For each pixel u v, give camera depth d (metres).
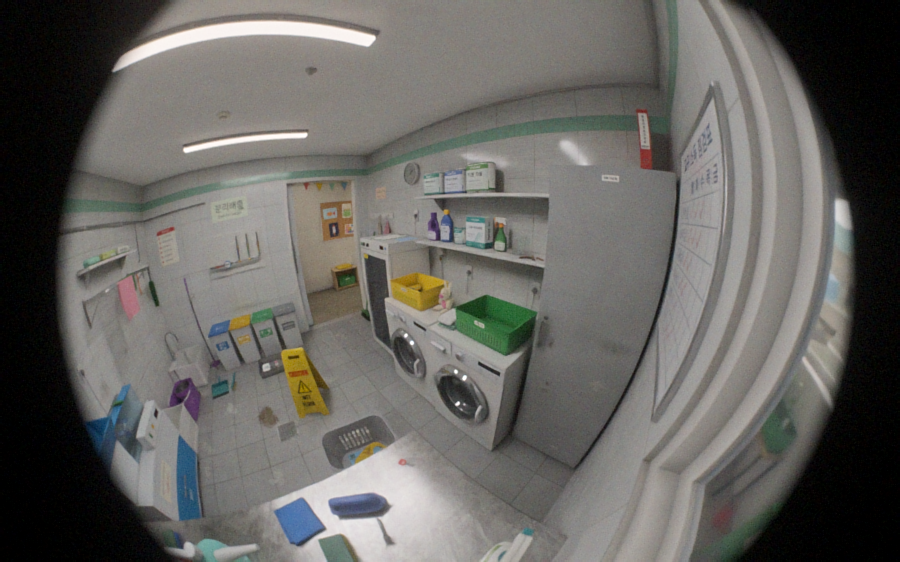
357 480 0.449
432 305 1.731
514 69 0.873
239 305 2.022
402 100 1.279
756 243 0.102
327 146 2.100
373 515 0.350
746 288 0.121
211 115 0.609
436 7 0.429
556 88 1.007
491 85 1.085
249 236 1.994
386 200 2.688
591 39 0.483
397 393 1.891
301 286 2.755
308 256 3.997
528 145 1.306
